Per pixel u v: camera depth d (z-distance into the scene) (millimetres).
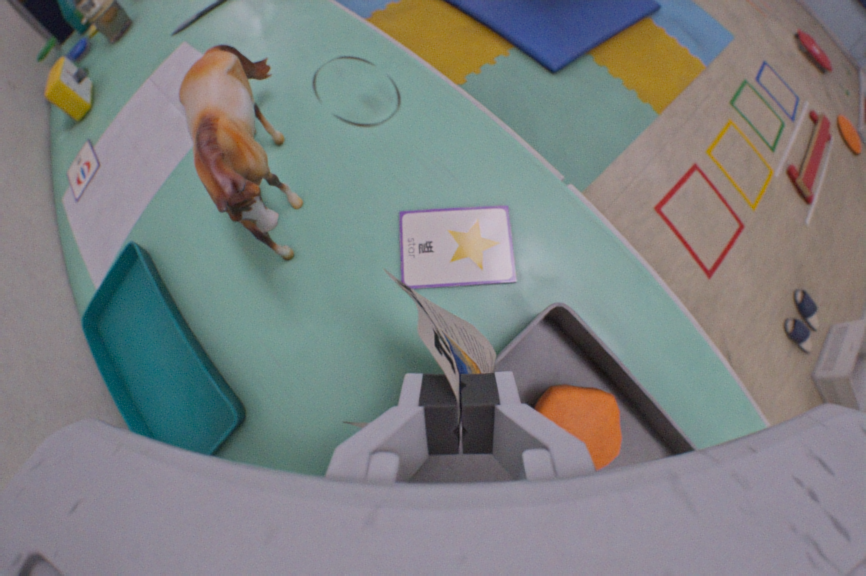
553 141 1141
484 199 289
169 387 240
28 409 120
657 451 251
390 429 71
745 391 290
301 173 287
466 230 281
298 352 259
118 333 245
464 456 246
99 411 209
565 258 283
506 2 1225
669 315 278
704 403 264
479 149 298
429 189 289
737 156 1204
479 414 82
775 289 1096
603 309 276
